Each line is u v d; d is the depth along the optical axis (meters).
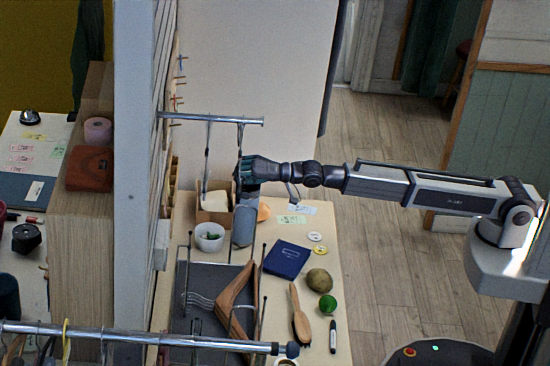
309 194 4.742
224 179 3.142
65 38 4.076
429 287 4.147
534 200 2.700
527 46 3.863
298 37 2.790
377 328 3.912
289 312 2.656
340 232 4.476
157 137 2.291
